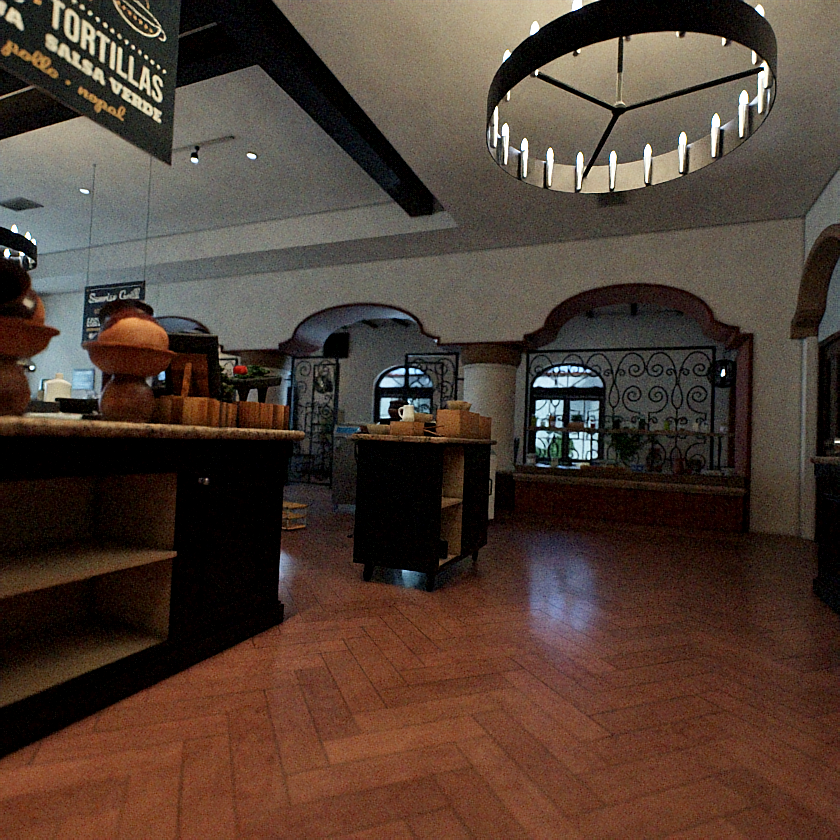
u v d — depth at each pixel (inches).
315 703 70.13
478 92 159.64
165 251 338.06
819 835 49.74
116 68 70.38
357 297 320.12
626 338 370.63
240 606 90.23
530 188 218.54
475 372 290.94
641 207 231.57
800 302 218.83
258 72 180.98
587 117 169.57
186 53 165.00
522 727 66.38
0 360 57.37
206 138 223.48
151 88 75.38
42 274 385.31
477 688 76.31
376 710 69.00
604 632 101.40
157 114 76.41
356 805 51.14
